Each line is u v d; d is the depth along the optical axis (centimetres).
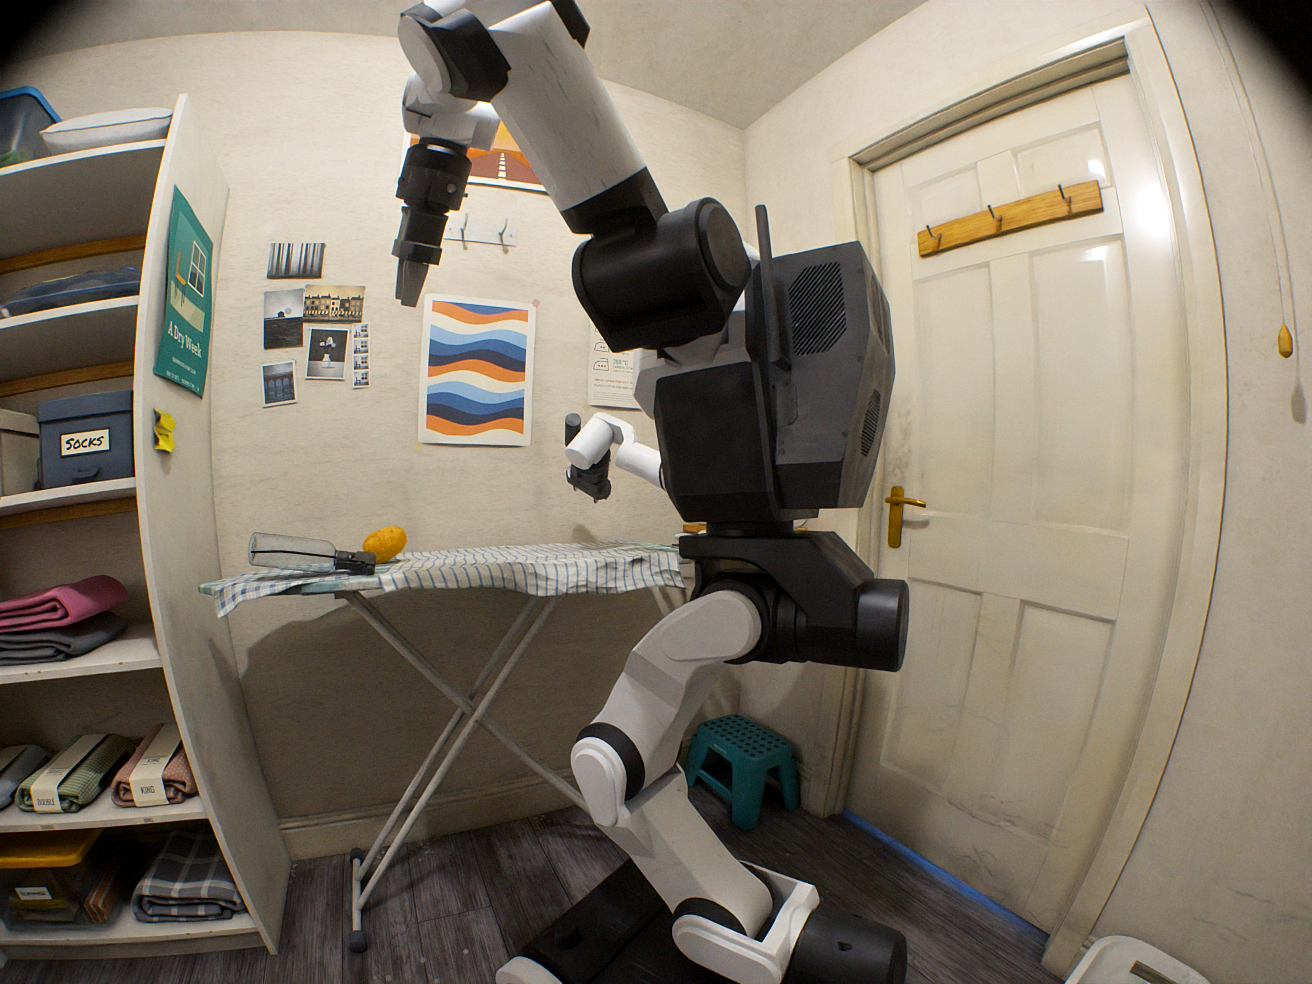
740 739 154.3
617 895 94.6
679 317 42.0
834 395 46.9
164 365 63.4
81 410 53.9
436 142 44.2
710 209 35.1
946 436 107.8
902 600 52.3
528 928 104.6
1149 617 69.9
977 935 92.2
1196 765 56.4
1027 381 86.5
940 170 89.4
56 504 65.4
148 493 62.4
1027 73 56.2
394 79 86.4
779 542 56.9
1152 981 55.2
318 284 95.2
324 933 93.4
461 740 105.8
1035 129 65.4
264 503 101.0
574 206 35.1
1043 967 78.0
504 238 112.9
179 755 80.4
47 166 35.4
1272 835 41.9
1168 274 54.1
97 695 85.2
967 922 96.9
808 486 51.6
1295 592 41.3
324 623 113.3
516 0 22.8
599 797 77.5
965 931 94.2
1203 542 54.3
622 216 37.4
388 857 101.8
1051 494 86.6
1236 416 46.6
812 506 52.7
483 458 124.7
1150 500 67.6
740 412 51.3
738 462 53.7
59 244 56.7
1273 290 35.2
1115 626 76.4
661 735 74.1
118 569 84.9
